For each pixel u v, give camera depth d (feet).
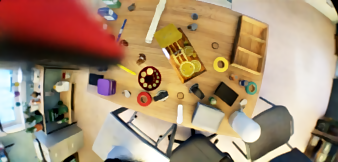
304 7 2.513
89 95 4.927
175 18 1.558
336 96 2.149
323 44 2.461
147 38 1.648
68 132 4.552
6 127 2.154
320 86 2.727
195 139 2.655
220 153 2.502
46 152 3.018
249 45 1.368
